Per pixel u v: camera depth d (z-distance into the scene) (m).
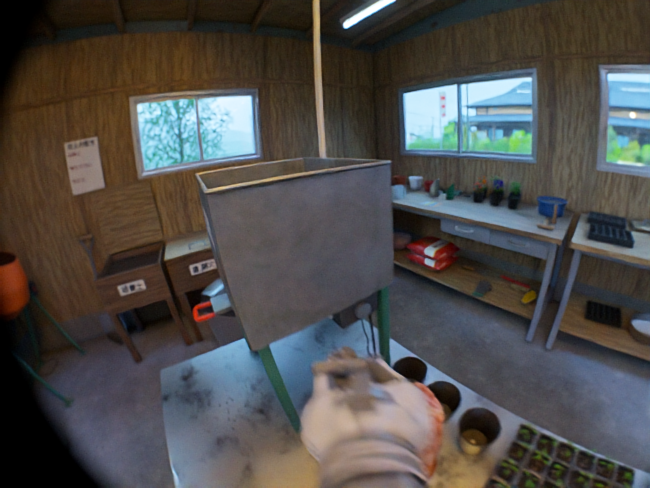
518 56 1.721
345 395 0.142
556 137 1.673
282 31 2.146
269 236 0.337
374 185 0.455
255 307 0.334
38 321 0.916
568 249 1.752
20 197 0.828
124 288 1.177
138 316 1.552
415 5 1.936
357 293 0.471
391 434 0.106
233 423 0.426
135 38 1.281
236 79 1.970
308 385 0.566
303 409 0.492
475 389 1.218
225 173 0.595
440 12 2.117
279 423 0.447
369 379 0.145
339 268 0.432
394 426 0.116
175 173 1.773
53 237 1.065
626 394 0.861
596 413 0.839
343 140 2.907
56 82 0.911
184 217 1.878
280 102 2.316
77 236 1.222
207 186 0.567
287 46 2.223
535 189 1.897
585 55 1.326
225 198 0.287
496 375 1.288
